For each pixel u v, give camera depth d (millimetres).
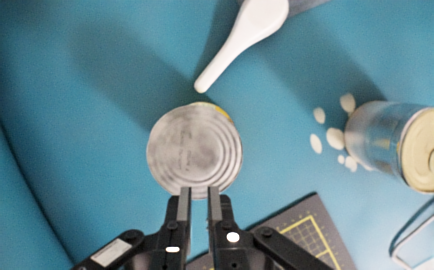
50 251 275
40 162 333
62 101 322
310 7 304
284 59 314
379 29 308
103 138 328
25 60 314
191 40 311
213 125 224
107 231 345
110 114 324
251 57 314
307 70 316
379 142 251
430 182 224
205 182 231
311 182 335
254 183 336
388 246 348
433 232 346
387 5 303
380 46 311
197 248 348
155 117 324
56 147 330
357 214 341
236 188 337
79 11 306
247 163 332
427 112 215
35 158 332
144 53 314
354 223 343
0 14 305
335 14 306
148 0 305
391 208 340
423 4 302
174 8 306
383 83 317
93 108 323
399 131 224
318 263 117
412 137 218
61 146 330
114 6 306
